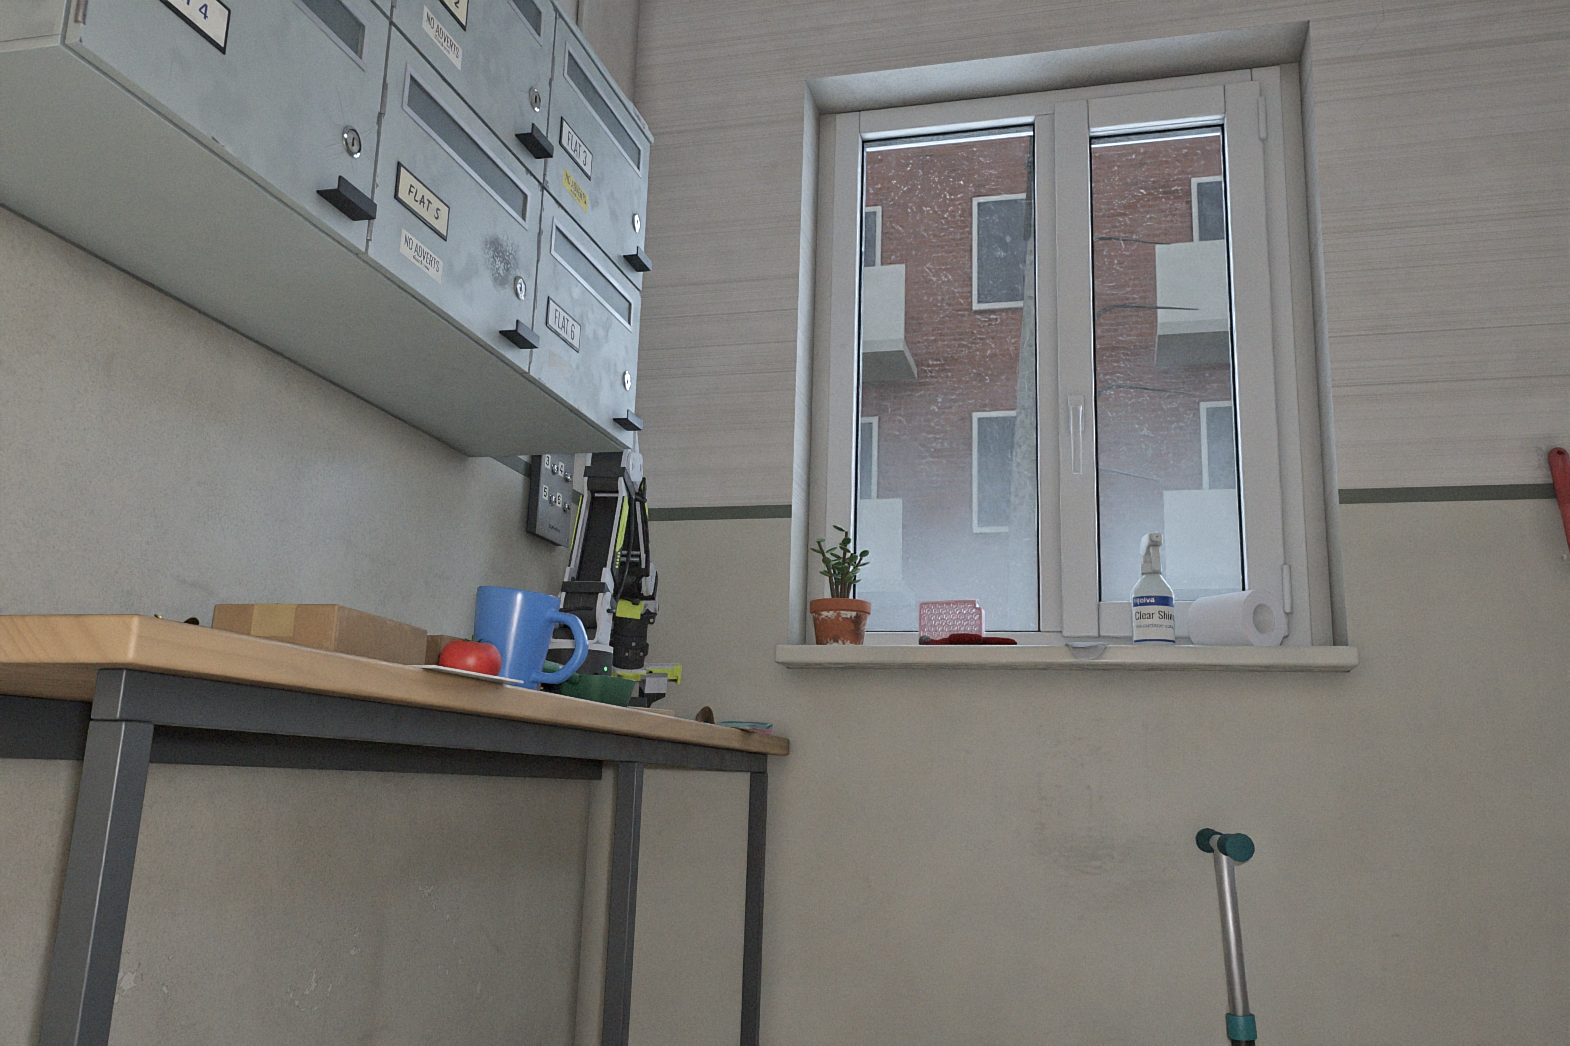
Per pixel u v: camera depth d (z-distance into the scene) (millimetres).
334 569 1477
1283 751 1928
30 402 1068
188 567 1244
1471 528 1931
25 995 1052
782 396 2259
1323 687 1934
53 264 1095
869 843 2051
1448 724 1881
